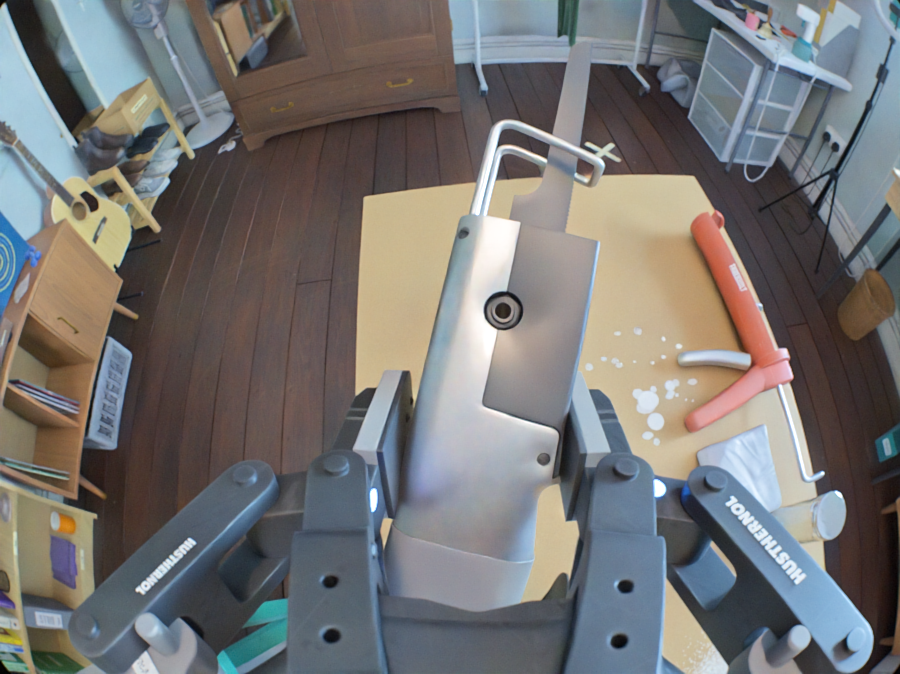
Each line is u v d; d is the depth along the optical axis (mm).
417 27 1523
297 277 1521
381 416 97
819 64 971
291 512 74
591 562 52
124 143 1411
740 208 1543
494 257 102
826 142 1316
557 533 392
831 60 926
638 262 540
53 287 955
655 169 1671
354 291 1463
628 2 1810
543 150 1758
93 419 1121
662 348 478
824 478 971
